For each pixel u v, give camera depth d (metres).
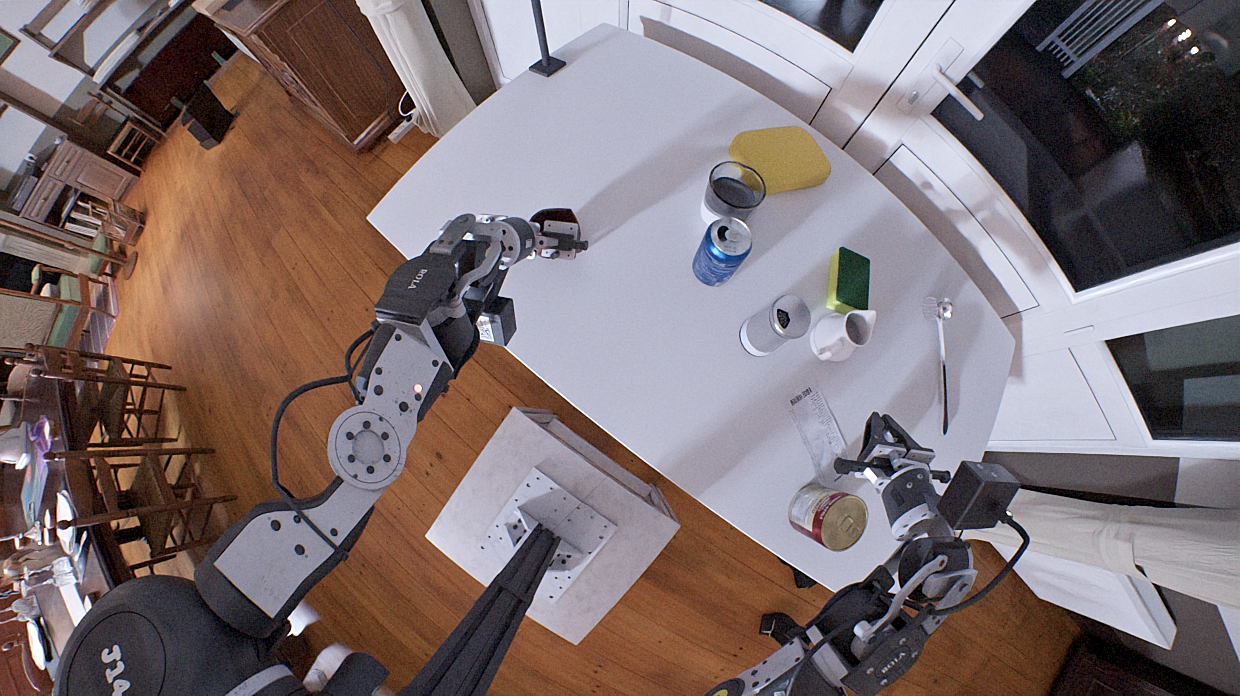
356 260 1.360
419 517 1.192
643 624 1.137
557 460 0.784
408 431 0.232
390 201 0.598
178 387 1.170
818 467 0.526
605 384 0.546
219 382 1.252
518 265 0.575
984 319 0.575
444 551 0.741
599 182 0.601
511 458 0.783
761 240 0.587
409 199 0.598
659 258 0.579
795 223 0.595
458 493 0.767
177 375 1.248
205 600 0.093
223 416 1.221
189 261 1.385
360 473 0.197
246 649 0.102
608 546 0.753
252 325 1.308
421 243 0.582
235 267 1.367
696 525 1.206
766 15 0.535
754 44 0.644
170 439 1.119
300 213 1.412
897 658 0.164
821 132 0.737
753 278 0.575
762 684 0.205
